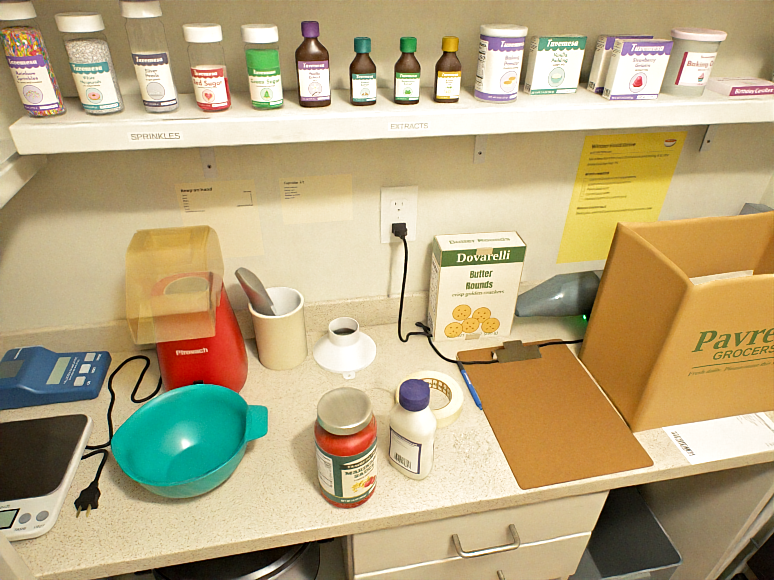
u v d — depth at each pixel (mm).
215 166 838
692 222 878
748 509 1042
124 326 981
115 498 753
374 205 958
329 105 748
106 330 978
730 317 767
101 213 869
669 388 831
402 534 795
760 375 860
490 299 1017
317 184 913
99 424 865
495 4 805
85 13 643
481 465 812
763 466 998
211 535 709
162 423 812
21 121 659
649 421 868
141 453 772
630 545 1398
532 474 797
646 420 863
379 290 1068
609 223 1084
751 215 893
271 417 885
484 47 744
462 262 958
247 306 1028
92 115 686
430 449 762
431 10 792
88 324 973
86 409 892
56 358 944
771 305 768
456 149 927
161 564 699
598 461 819
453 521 802
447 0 789
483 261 963
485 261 964
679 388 837
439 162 935
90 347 992
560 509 845
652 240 883
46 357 934
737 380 854
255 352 1021
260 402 913
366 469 707
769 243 931
